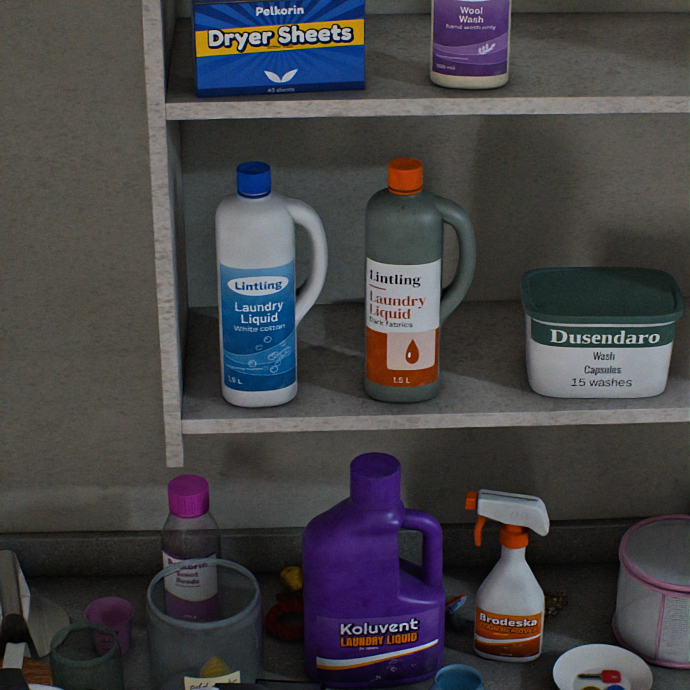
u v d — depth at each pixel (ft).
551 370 6.494
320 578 6.810
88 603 7.547
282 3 5.761
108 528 7.673
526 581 7.042
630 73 6.084
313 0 5.770
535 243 7.109
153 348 7.261
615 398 6.547
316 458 7.547
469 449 7.559
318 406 6.500
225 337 6.373
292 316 6.362
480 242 7.096
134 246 7.038
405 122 6.837
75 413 7.392
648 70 6.111
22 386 7.319
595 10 6.652
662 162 6.962
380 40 6.362
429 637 6.992
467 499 6.925
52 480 7.544
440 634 7.035
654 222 7.086
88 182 6.898
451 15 5.814
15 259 7.042
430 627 6.971
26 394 7.338
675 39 6.391
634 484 7.683
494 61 5.887
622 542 7.230
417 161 6.201
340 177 6.936
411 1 6.606
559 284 6.582
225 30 5.779
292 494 7.629
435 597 6.947
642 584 7.049
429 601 6.922
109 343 7.241
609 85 5.983
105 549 7.645
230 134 6.830
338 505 6.860
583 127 6.878
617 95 5.904
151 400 7.377
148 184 6.914
